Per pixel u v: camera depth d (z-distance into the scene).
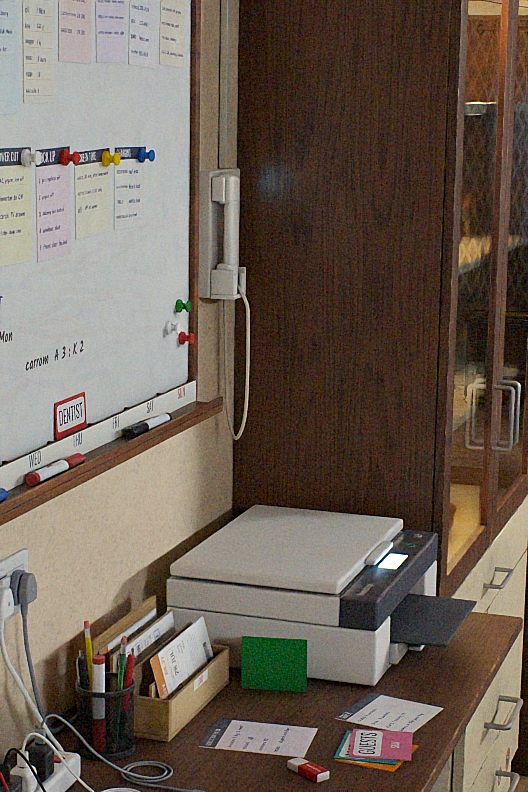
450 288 2.858
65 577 2.374
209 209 2.759
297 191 2.915
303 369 2.968
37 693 2.235
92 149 2.326
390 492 2.955
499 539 3.528
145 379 2.578
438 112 2.812
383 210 2.871
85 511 2.424
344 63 2.849
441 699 2.475
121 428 2.464
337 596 2.515
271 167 2.923
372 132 2.854
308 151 2.896
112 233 2.414
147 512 2.659
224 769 2.206
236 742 2.295
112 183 2.401
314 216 2.913
